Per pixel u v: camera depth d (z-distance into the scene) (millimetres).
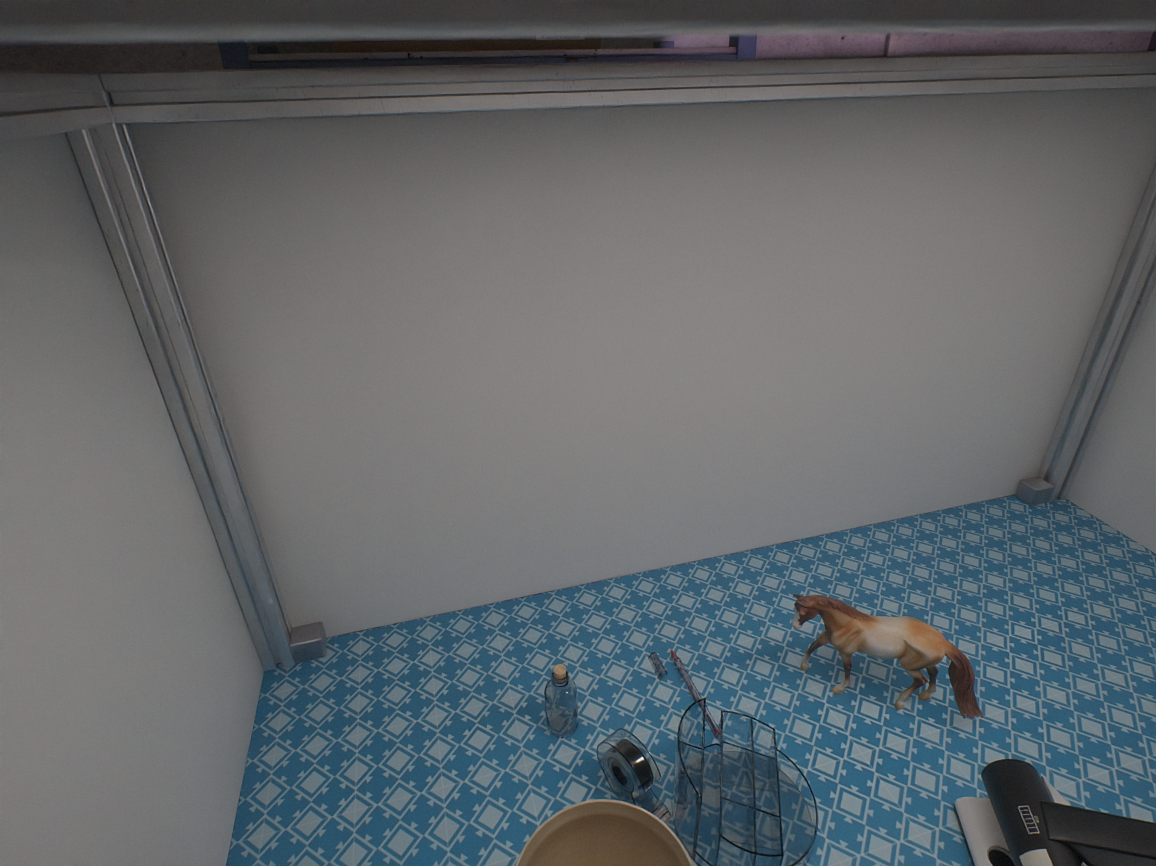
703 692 834
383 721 807
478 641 918
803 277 866
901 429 1046
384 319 742
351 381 765
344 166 660
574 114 696
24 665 405
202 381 687
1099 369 1055
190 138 614
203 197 639
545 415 857
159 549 618
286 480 801
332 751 772
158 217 632
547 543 958
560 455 893
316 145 645
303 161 648
